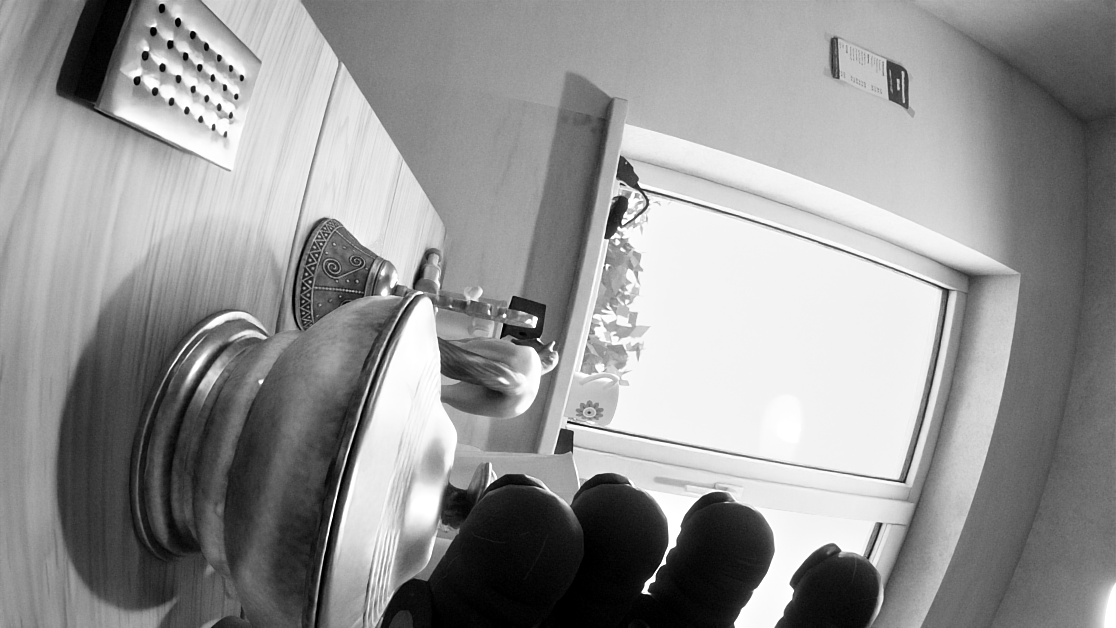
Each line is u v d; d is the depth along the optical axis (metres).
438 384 0.160
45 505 0.085
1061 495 0.729
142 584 0.126
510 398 0.309
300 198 0.196
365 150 0.263
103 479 0.106
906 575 0.942
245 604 0.108
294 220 0.195
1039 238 0.765
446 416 0.158
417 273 0.542
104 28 0.072
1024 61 0.701
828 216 0.954
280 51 0.146
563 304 0.845
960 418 0.911
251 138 0.145
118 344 0.106
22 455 0.078
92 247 0.090
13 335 0.073
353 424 0.103
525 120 0.832
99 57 0.072
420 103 0.841
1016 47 0.681
